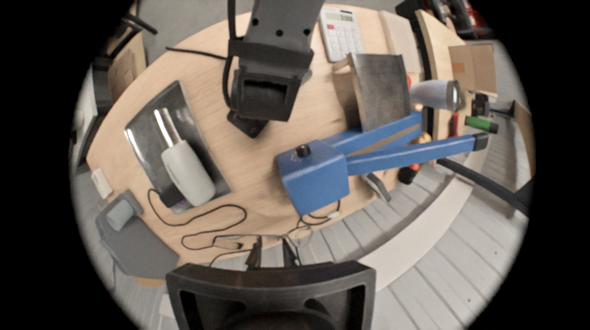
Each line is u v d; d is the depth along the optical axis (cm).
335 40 20.3
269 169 29.6
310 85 24.8
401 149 19.7
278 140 27.7
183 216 27.7
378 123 25.0
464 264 13.2
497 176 21.4
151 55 46.0
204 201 21.2
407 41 24.1
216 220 31.0
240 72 8.7
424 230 28.3
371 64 19.6
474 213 22.0
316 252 40.2
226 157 25.9
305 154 21.7
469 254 14.2
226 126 23.6
